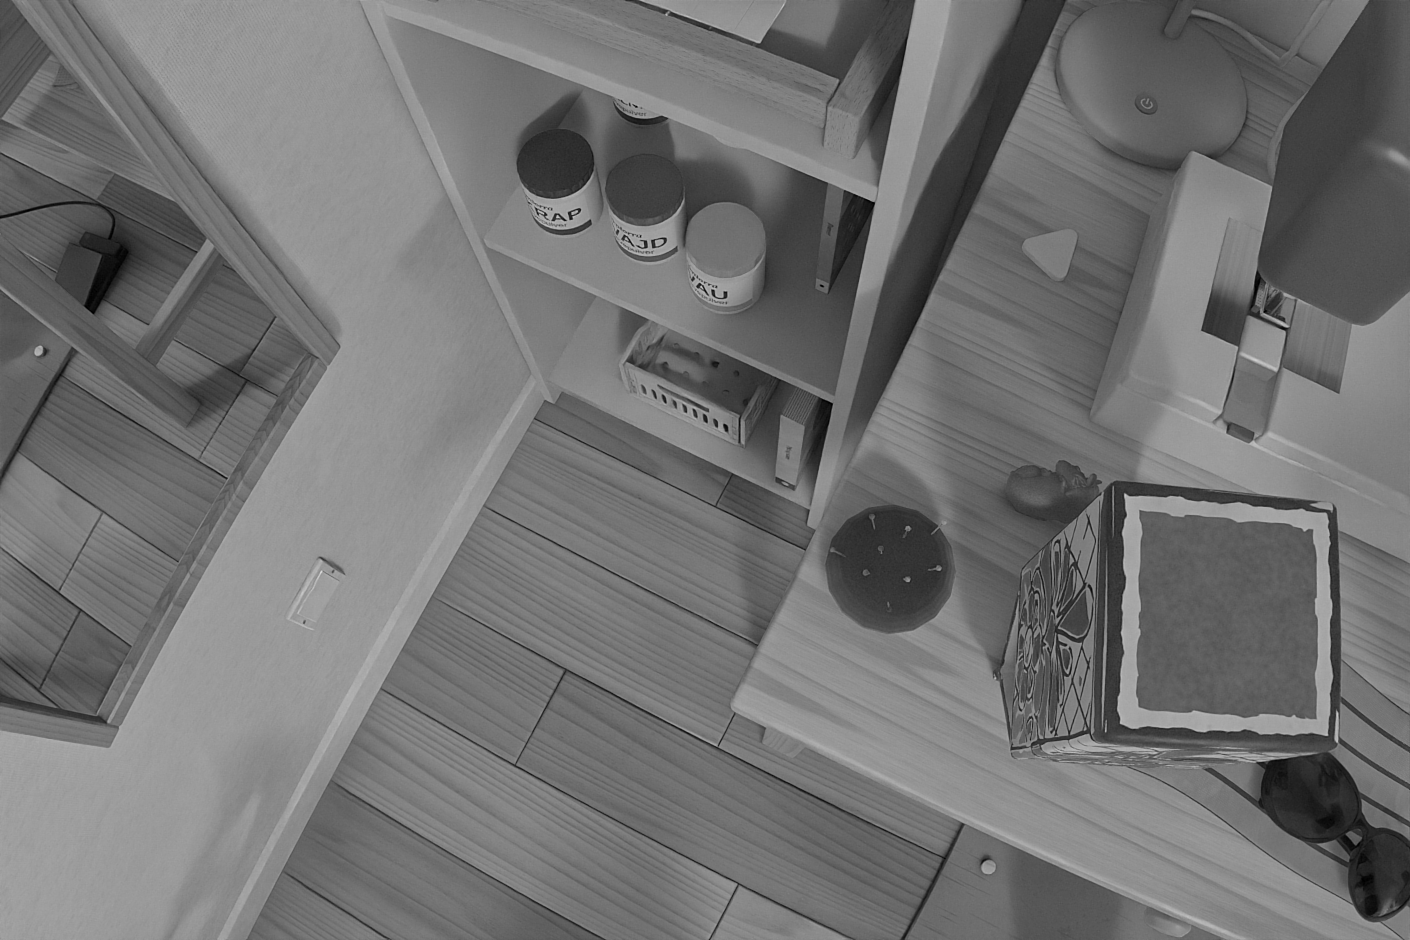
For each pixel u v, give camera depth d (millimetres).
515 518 1415
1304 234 447
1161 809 578
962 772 590
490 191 1006
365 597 1214
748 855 1272
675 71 673
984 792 586
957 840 1257
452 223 1021
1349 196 408
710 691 1337
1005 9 714
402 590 1312
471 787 1306
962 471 646
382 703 1341
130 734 846
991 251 693
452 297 1094
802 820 1283
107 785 836
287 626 1057
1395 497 549
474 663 1355
